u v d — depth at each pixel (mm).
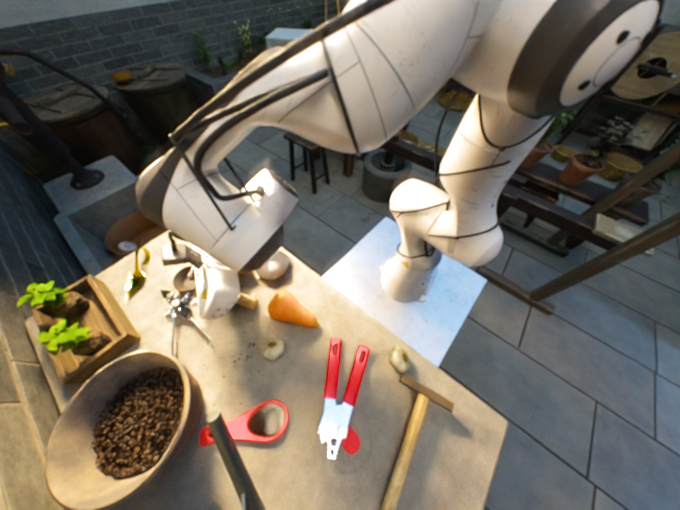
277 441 401
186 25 2057
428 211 462
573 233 1194
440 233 453
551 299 1390
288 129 223
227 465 266
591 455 970
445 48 170
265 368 467
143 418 371
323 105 191
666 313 1347
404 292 696
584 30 152
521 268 1516
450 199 403
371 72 173
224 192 276
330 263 1515
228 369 465
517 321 1308
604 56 160
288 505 355
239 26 2384
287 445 398
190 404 355
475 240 416
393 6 157
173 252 379
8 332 477
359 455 392
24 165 1568
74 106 1495
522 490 905
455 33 165
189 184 250
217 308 393
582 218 1167
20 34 1444
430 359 638
